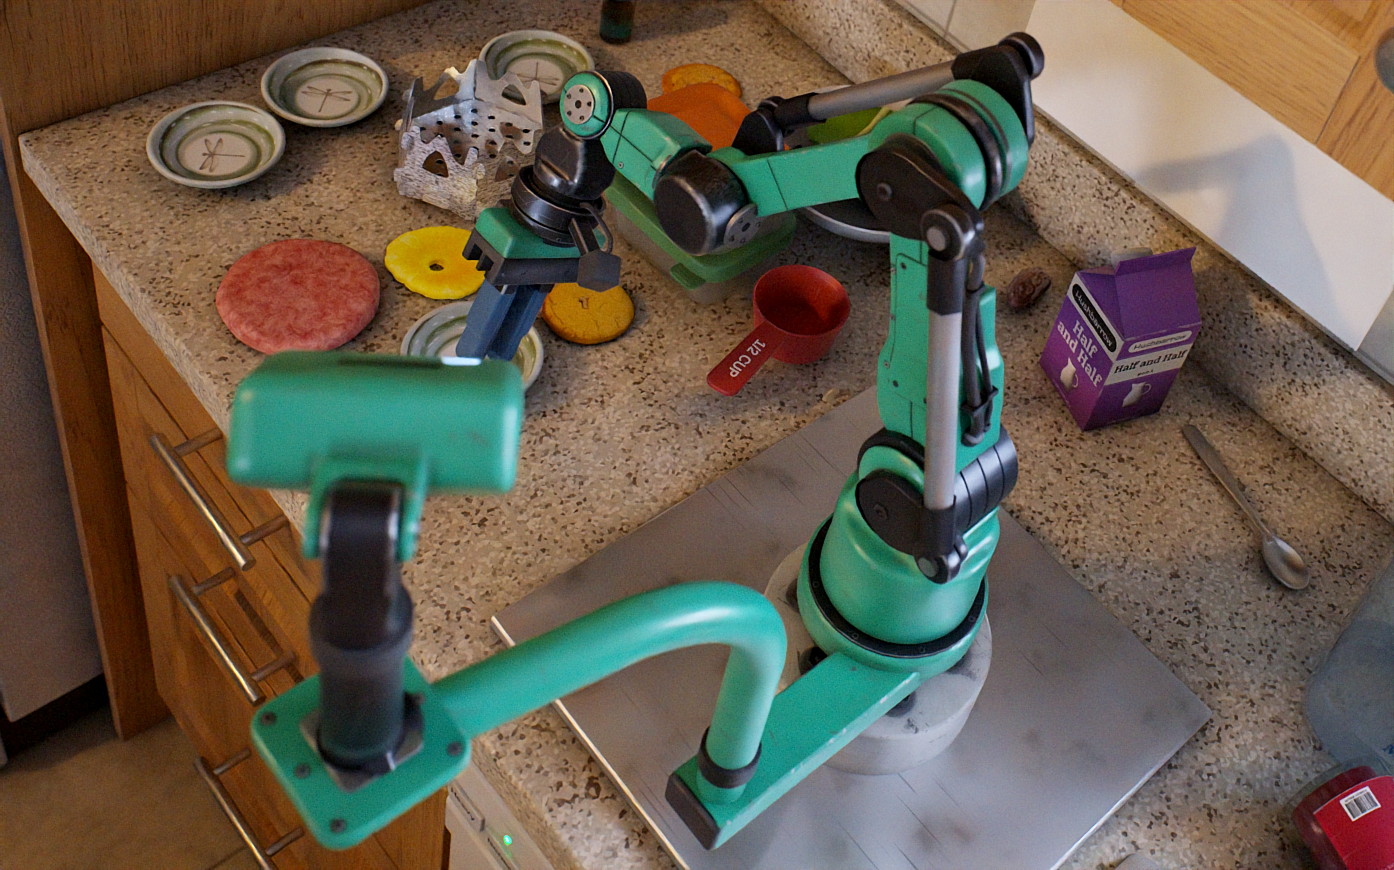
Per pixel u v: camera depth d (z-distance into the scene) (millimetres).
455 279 1152
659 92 1375
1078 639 1027
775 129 898
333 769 560
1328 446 1194
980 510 832
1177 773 982
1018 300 1250
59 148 1173
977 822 916
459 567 981
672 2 1479
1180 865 936
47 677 1635
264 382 505
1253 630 1077
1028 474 1138
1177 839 948
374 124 1266
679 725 922
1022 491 1125
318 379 510
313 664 1219
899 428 825
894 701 882
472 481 518
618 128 918
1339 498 1187
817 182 843
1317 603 1107
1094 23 946
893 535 824
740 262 1163
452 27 1380
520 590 978
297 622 1200
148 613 1574
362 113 1239
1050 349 1206
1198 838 951
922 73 809
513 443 524
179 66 1246
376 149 1245
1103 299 1139
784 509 1054
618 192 1190
